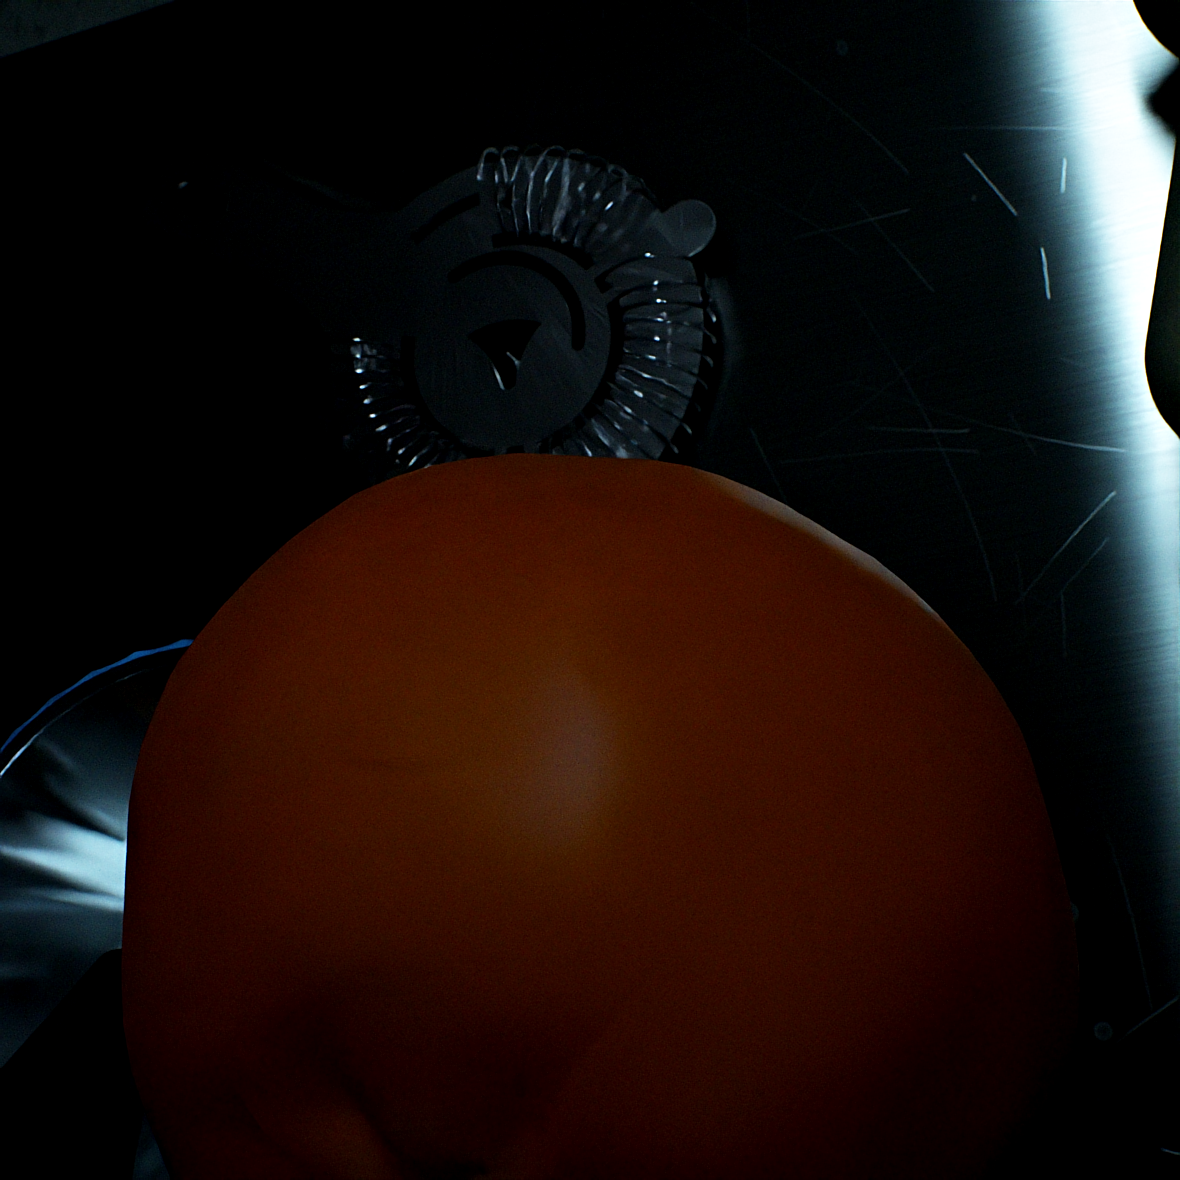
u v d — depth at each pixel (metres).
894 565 0.386
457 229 0.418
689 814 0.096
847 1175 0.099
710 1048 0.095
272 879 0.101
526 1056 0.096
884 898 0.098
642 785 0.096
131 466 0.448
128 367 0.453
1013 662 0.375
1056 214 0.388
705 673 0.100
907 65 0.404
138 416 0.449
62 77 0.474
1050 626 0.374
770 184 0.409
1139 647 0.368
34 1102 0.112
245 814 0.102
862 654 0.105
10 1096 0.112
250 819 0.102
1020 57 0.396
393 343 0.418
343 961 0.098
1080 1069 0.123
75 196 0.466
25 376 0.462
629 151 0.421
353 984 0.098
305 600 0.109
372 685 0.102
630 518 0.107
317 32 0.452
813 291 0.402
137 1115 0.131
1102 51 0.391
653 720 0.097
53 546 0.451
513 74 0.434
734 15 0.419
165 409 0.447
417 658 0.102
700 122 0.417
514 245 0.413
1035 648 0.374
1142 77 0.387
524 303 0.410
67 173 0.468
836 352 0.398
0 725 0.447
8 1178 0.105
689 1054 0.095
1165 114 0.384
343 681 0.103
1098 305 0.382
